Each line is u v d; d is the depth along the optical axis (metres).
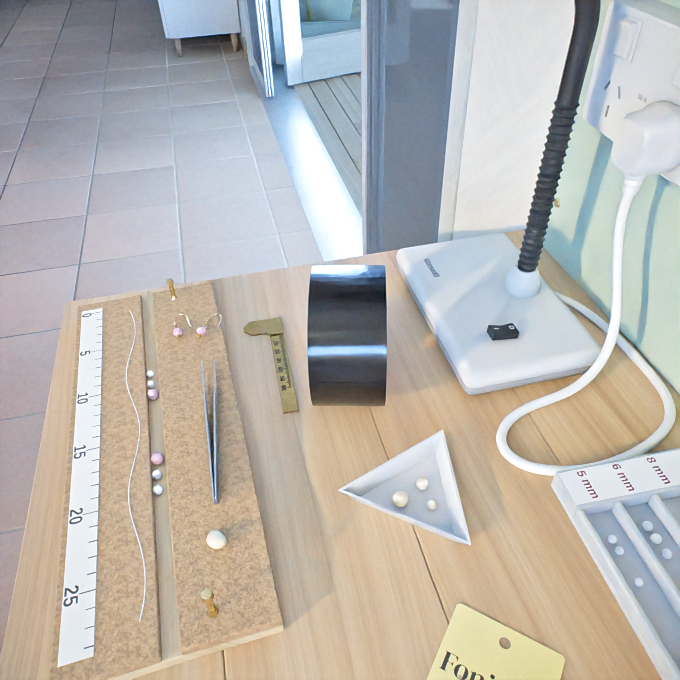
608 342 0.419
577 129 0.486
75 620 0.307
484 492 0.371
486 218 0.727
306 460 0.393
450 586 0.328
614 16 0.386
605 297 0.488
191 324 0.480
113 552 0.335
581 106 0.477
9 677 0.302
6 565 1.213
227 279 0.547
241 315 0.507
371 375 0.370
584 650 0.302
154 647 0.297
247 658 0.304
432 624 0.313
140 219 2.215
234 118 2.905
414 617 0.316
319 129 2.781
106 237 2.128
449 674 0.295
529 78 0.581
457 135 0.759
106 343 0.466
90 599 0.315
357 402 0.391
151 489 0.365
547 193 0.425
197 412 0.410
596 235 0.486
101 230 2.164
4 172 2.528
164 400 0.419
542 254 0.562
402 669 0.298
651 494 0.353
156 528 0.352
